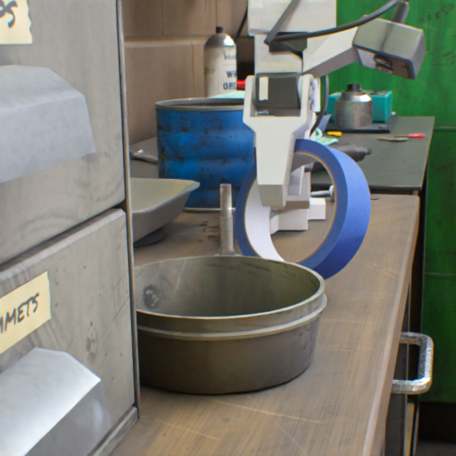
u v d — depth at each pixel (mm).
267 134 553
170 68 1691
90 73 328
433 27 1951
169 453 367
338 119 1602
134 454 367
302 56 576
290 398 421
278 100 554
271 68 554
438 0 1934
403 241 737
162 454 366
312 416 401
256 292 520
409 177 1067
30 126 231
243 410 408
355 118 1584
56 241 313
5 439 238
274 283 512
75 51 314
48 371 275
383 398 445
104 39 340
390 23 543
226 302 526
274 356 425
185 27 1774
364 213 536
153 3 1578
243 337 410
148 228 713
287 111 599
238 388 424
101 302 349
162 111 874
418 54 550
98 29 333
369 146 1370
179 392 430
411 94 1998
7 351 274
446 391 2149
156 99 1618
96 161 337
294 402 416
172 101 943
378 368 457
